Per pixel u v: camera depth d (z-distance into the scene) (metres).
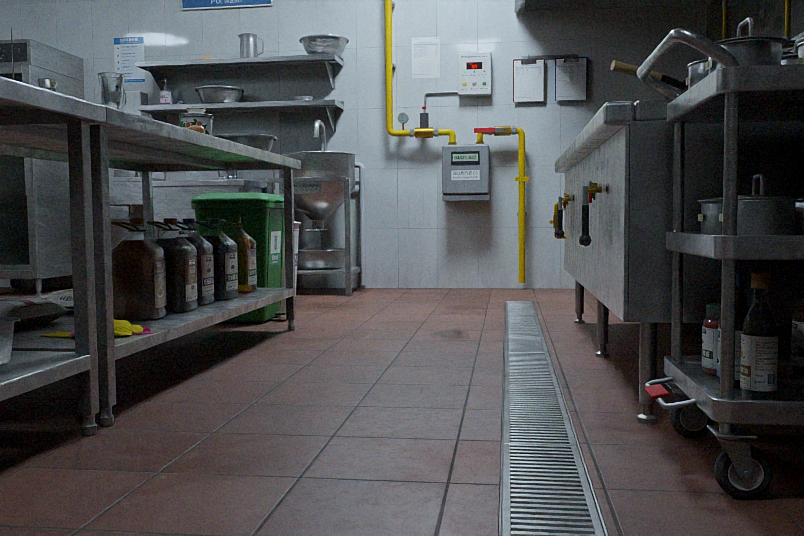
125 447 1.787
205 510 1.392
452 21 5.689
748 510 1.368
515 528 1.306
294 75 5.876
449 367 2.713
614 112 1.879
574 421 1.977
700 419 1.810
